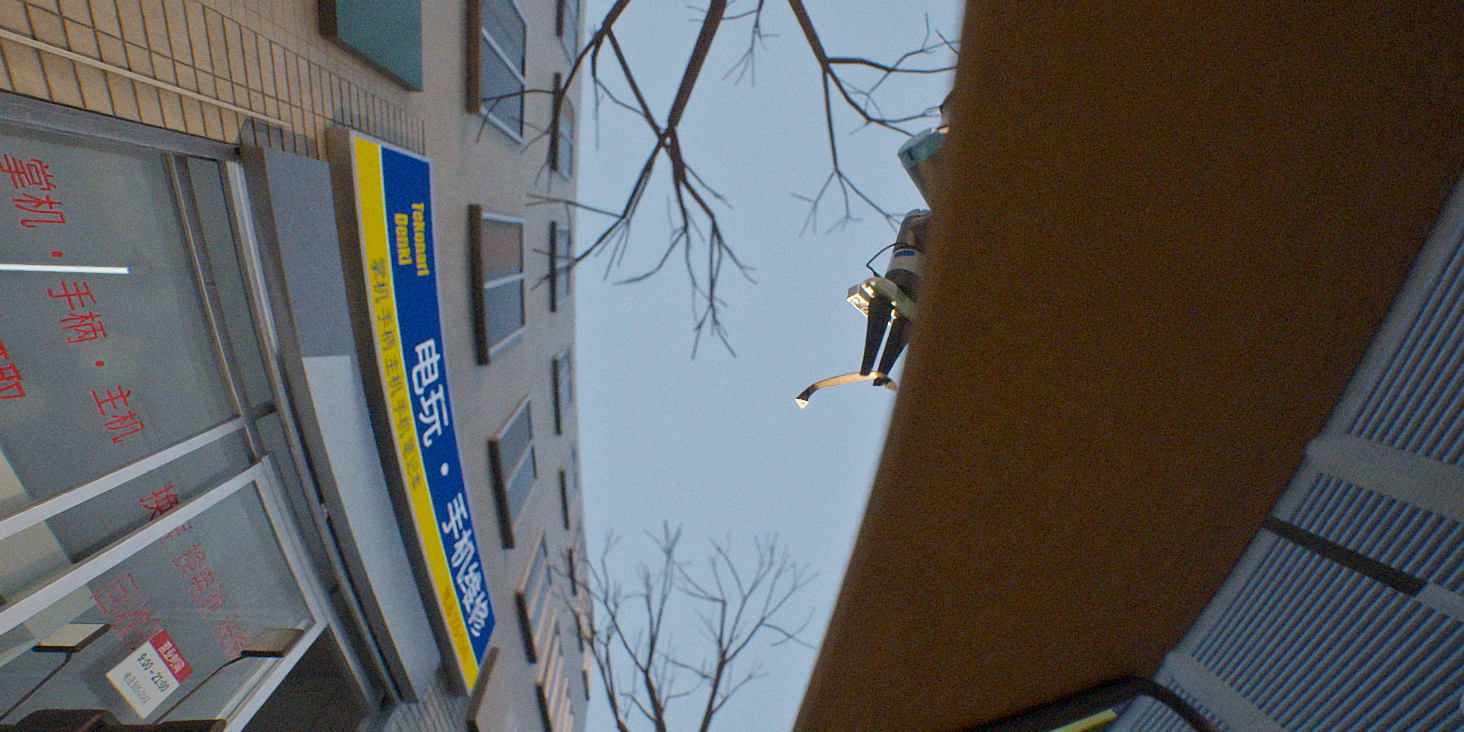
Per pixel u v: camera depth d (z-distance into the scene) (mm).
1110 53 156
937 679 303
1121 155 174
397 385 2181
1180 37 159
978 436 214
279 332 1422
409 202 2184
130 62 865
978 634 290
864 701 292
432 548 2545
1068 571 287
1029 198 173
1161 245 197
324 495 1678
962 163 162
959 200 167
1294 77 177
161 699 1022
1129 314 209
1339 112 192
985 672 318
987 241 176
